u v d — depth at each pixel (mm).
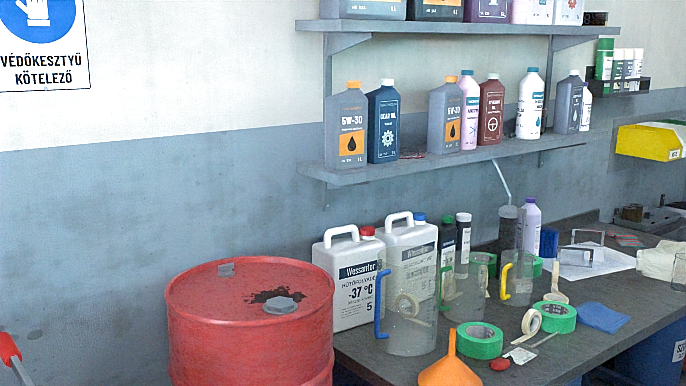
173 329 1401
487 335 1781
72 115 1421
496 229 2520
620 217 3084
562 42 2458
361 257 1826
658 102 3171
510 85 2397
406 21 1705
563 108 2359
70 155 1435
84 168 1460
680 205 3327
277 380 1359
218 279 1564
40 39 1349
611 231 2783
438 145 1948
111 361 1594
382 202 2089
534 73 2228
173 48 1538
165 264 1636
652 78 3084
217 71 1623
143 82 1508
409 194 2163
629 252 2562
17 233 1397
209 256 1714
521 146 2145
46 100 1381
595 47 2714
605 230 2796
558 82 2362
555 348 1769
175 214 1626
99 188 1491
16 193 1380
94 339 1555
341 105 1676
